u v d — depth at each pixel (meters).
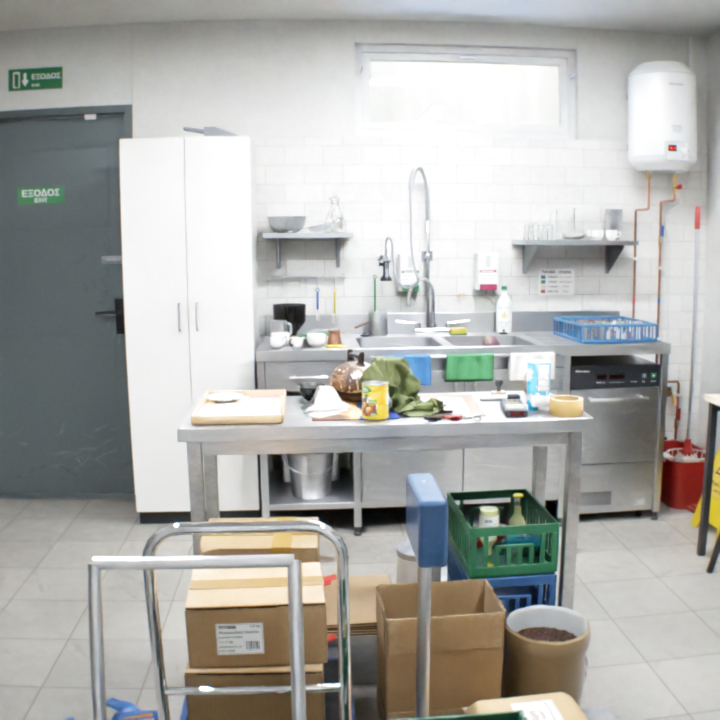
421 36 4.068
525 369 3.633
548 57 4.182
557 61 4.181
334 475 4.089
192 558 1.315
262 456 3.684
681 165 3.919
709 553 3.422
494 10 3.842
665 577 3.195
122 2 3.569
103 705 1.267
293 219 3.951
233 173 3.666
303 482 3.776
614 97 4.187
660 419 3.805
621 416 3.800
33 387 4.229
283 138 4.094
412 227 4.211
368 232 4.198
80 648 2.649
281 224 3.953
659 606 2.931
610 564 3.359
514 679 2.197
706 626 2.744
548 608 2.342
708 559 3.356
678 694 2.313
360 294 4.242
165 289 3.719
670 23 3.937
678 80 3.822
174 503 3.871
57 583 3.184
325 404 2.474
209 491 2.626
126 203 3.648
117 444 4.309
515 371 3.640
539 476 2.705
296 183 4.133
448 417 2.302
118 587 3.167
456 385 3.642
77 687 2.394
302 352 3.607
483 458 3.747
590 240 4.015
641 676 2.436
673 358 4.426
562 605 2.410
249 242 3.717
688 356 4.431
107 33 3.943
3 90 3.942
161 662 1.554
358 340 4.101
